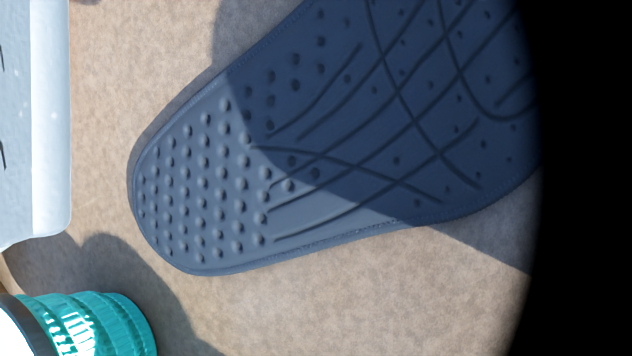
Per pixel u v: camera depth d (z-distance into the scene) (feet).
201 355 0.740
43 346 0.729
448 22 0.282
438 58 0.303
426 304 0.356
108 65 0.847
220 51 0.605
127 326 0.830
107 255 0.970
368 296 0.436
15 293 1.499
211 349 0.715
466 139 0.287
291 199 0.514
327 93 0.442
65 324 0.796
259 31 0.536
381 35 0.361
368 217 0.414
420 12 0.310
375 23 0.364
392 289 0.403
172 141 0.702
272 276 0.583
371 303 0.431
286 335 0.564
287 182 0.519
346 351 0.466
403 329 0.384
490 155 0.261
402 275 0.389
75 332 0.786
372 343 0.427
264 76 0.518
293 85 0.486
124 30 0.784
